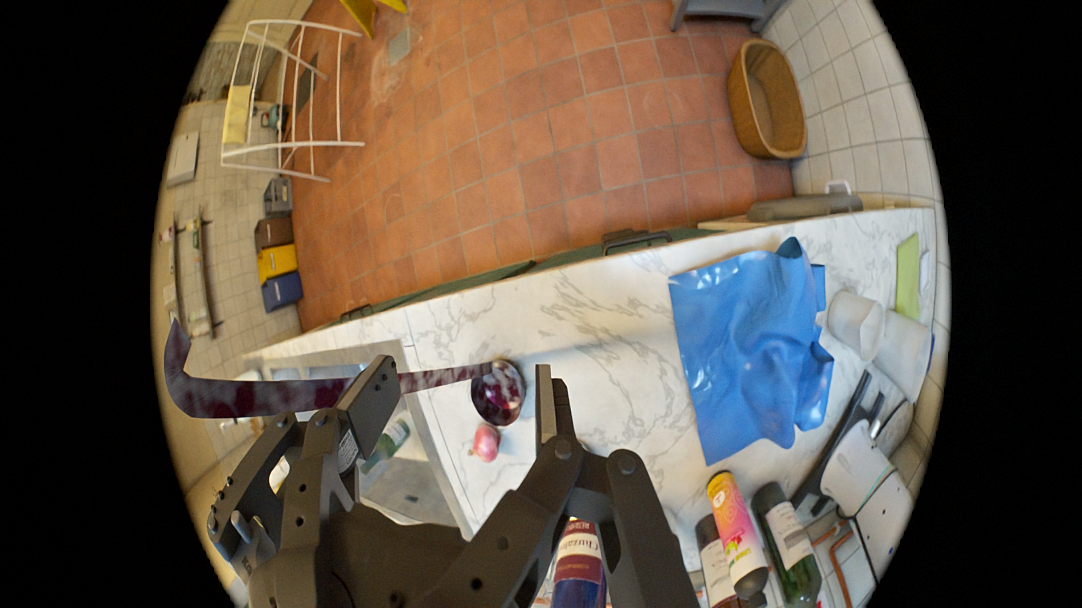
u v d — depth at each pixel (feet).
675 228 3.223
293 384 0.271
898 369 0.441
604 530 0.209
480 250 4.297
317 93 4.467
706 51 2.814
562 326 1.108
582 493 0.206
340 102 4.349
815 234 0.758
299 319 6.378
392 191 4.465
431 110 3.958
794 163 2.721
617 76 3.253
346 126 4.433
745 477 1.059
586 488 0.205
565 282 1.066
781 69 2.111
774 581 0.862
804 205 1.484
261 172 4.665
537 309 1.117
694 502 1.156
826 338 0.818
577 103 3.474
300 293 5.869
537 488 0.187
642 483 0.190
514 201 3.999
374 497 2.038
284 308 5.794
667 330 1.012
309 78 4.427
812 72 1.662
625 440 1.159
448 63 3.707
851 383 0.793
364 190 4.628
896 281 0.571
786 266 0.628
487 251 4.272
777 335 0.731
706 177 3.279
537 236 4.037
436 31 3.597
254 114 3.816
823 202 1.327
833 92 1.416
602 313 1.059
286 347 1.877
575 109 3.501
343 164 4.646
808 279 0.605
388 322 1.342
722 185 3.239
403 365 1.372
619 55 3.165
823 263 0.767
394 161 4.325
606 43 3.159
